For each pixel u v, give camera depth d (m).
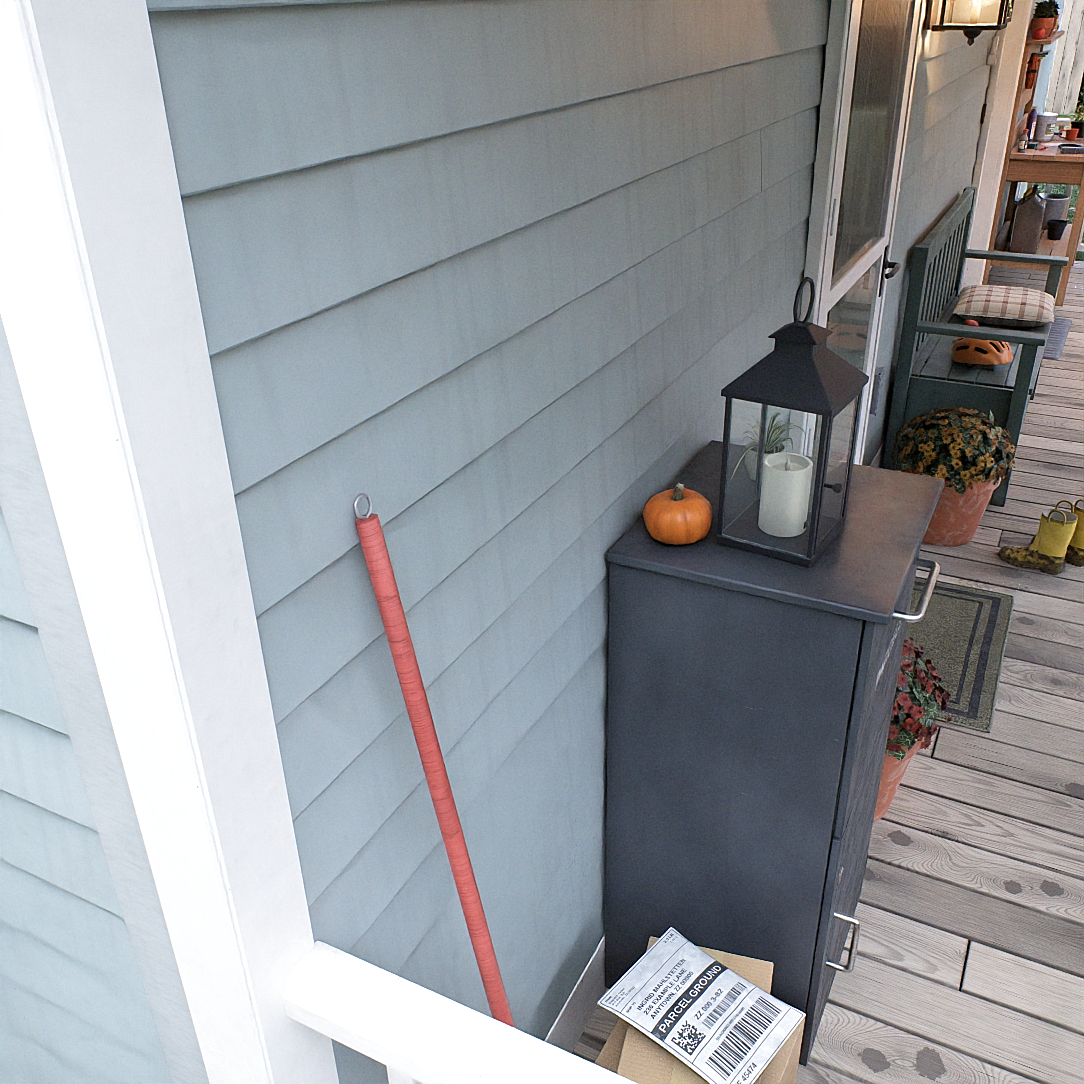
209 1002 1.020
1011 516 3.850
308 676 0.969
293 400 0.875
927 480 1.773
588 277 1.342
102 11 0.630
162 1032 1.113
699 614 1.560
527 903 1.602
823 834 1.632
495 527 1.247
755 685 1.569
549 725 1.547
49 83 0.609
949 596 3.351
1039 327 4.390
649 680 1.660
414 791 1.216
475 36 1.013
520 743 1.469
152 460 0.738
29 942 1.195
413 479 1.064
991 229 6.114
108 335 0.682
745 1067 1.546
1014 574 3.479
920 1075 1.906
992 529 3.762
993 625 3.199
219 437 0.793
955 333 3.714
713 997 1.641
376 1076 1.275
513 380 1.222
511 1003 1.643
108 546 0.770
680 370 1.737
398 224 0.957
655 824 1.792
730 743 1.639
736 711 1.606
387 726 1.113
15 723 0.983
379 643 1.082
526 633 1.398
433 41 0.953
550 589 1.447
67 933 1.124
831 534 1.563
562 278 1.278
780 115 1.956
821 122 2.216
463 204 1.048
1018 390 3.709
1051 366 5.293
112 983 1.139
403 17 0.911
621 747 1.751
